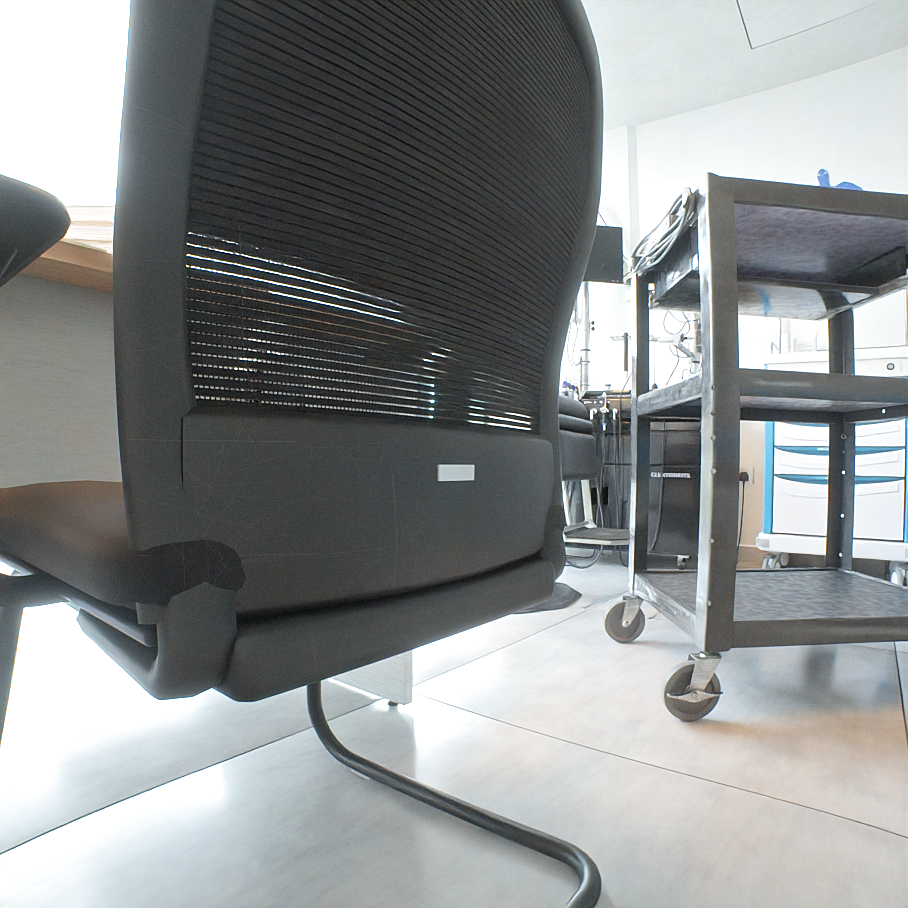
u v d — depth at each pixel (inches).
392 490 15.81
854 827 28.11
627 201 129.67
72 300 27.61
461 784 33.49
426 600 17.35
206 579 12.05
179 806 29.28
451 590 18.41
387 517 15.68
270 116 12.66
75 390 27.94
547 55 19.38
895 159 98.36
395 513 15.90
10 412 25.49
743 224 49.04
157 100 10.75
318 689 35.79
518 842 27.21
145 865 24.56
